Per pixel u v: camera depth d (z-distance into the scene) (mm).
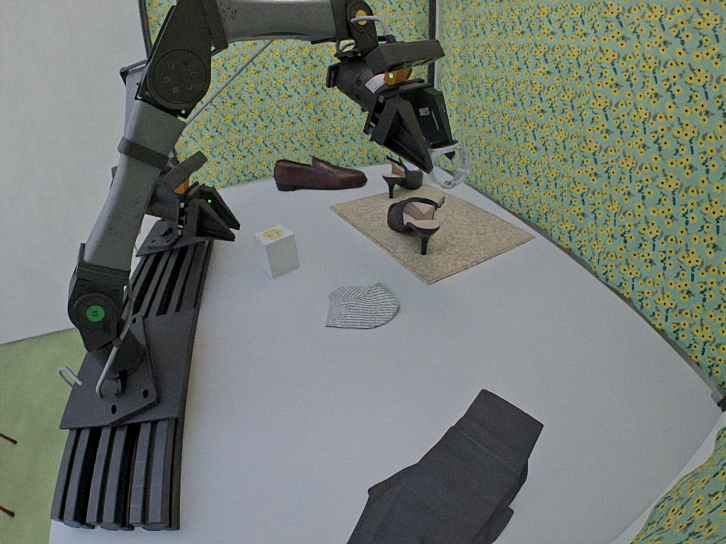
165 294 493
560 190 603
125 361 320
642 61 309
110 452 263
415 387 375
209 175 979
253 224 763
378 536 231
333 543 233
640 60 312
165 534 225
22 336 1460
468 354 410
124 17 807
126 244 271
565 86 499
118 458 253
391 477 283
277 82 866
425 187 908
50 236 1219
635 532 426
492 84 710
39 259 1256
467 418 330
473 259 589
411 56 305
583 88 453
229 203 894
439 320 467
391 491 264
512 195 757
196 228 491
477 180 908
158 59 207
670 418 273
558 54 480
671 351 360
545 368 377
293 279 567
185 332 402
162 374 342
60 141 995
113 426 277
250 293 540
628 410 301
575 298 486
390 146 385
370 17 296
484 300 498
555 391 346
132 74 457
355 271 579
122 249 270
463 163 400
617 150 432
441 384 375
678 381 313
